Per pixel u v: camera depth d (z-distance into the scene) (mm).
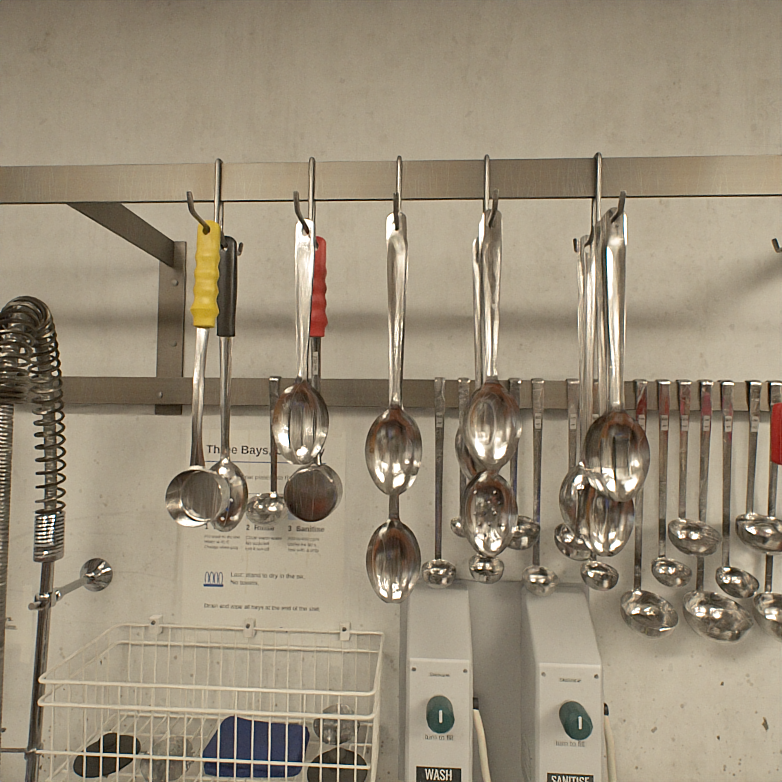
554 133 887
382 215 898
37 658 766
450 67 901
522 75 894
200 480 594
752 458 821
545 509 864
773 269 859
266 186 619
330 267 900
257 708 878
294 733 787
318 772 723
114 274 921
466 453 619
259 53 921
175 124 925
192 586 889
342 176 615
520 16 898
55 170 635
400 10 910
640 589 832
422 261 891
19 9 949
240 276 908
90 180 632
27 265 930
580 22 892
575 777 734
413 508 876
